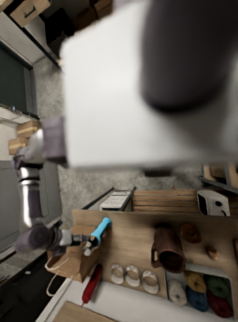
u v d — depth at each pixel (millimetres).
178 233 571
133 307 574
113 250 695
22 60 1989
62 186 1919
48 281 1380
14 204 1305
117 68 114
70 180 1858
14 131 1745
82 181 1775
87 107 126
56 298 642
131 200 1294
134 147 108
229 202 979
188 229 530
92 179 1711
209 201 842
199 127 89
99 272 681
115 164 116
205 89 70
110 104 116
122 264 675
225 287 459
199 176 1223
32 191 386
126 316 543
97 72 122
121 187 1550
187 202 1089
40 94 2102
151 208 1206
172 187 1329
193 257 549
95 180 1693
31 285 1277
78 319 539
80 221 781
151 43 50
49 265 573
